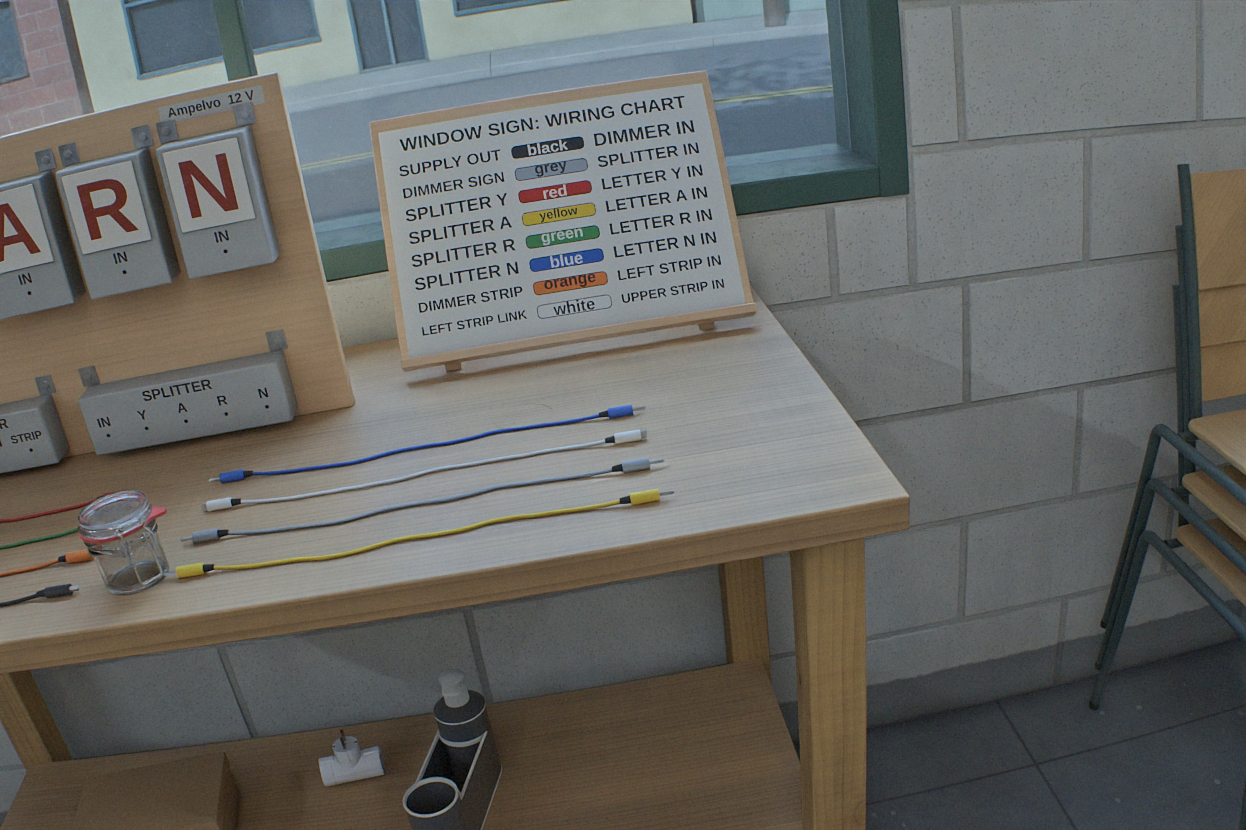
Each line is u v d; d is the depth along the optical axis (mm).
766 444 1052
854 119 1521
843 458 1005
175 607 917
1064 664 1886
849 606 1019
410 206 1339
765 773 1437
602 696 1636
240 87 1111
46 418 1207
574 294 1336
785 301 1529
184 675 1696
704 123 1357
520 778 1493
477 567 917
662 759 1492
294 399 1260
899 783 1759
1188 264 1418
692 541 922
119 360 1226
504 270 1336
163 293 1198
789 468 1001
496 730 1595
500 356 1368
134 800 1410
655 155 1352
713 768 1461
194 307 1210
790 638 1784
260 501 1079
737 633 1644
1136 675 1891
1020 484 1705
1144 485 1554
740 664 1661
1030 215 1509
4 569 1022
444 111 1350
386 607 919
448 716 1432
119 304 1197
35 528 1100
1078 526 1755
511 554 929
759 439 1063
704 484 996
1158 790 1626
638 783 1454
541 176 1346
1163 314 1600
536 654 1744
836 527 932
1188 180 1386
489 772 1455
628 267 1340
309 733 1636
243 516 1061
